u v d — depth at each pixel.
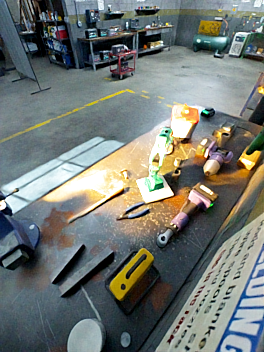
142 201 0.788
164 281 0.564
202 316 0.226
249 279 0.181
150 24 6.364
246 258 0.228
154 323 0.489
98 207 0.771
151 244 0.650
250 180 0.867
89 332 0.417
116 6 5.093
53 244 0.658
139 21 5.957
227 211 0.740
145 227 0.699
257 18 5.428
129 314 0.498
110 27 4.896
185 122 1.021
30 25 6.111
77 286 0.559
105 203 0.785
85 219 0.731
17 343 0.463
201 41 6.512
